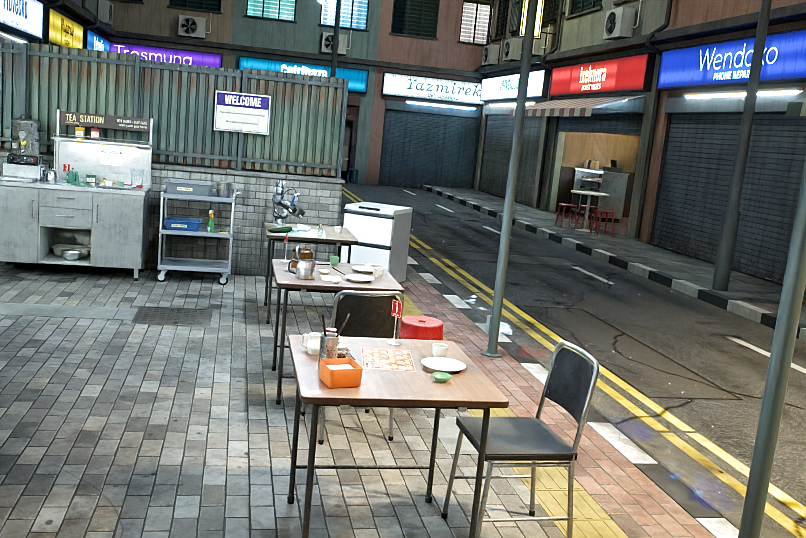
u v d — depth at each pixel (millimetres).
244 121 8215
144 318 6355
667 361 6553
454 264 10500
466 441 4417
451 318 7379
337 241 6463
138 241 7555
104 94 7959
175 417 4370
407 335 5119
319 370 2983
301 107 8371
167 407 4499
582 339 7029
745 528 3081
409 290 8491
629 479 4116
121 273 7966
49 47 7792
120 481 3559
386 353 3293
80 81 7913
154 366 5189
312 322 6737
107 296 6957
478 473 2935
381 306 4128
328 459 4009
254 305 7141
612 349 6776
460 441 3440
